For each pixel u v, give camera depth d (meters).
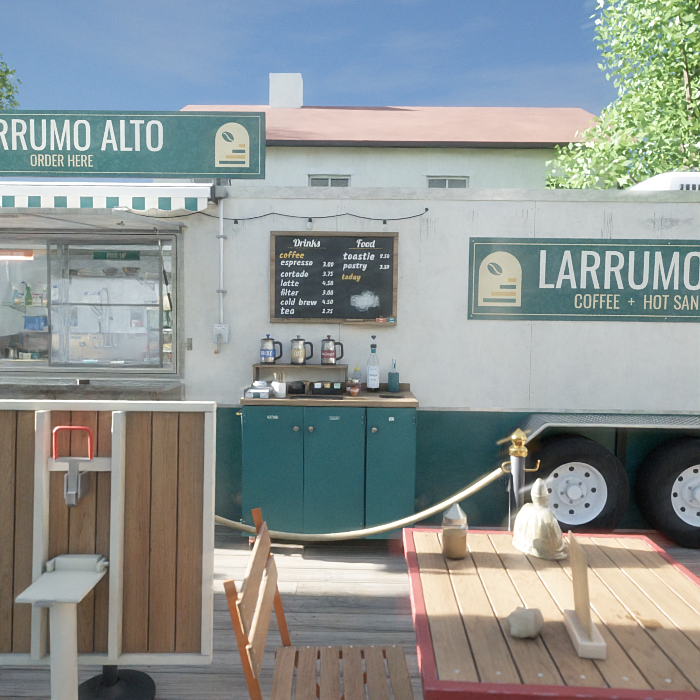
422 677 0.945
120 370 3.450
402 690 1.306
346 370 3.330
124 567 1.457
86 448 1.460
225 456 3.516
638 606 1.178
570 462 3.232
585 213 3.401
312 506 3.062
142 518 1.460
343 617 2.464
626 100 11.095
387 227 3.389
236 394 3.494
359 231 3.426
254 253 3.443
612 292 3.417
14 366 3.501
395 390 3.381
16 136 3.458
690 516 3.295
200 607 1.460
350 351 3.469
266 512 3.068
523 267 3.417
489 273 3.421
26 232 3.411
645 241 3.397
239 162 3.448
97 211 2.453
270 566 1.405
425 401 3.479
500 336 3.450
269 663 2.129
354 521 3.064
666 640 1.053
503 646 1.027
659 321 3.423
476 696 0.902
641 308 3.420
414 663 2.141
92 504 1.458
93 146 3.455
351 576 2.857
